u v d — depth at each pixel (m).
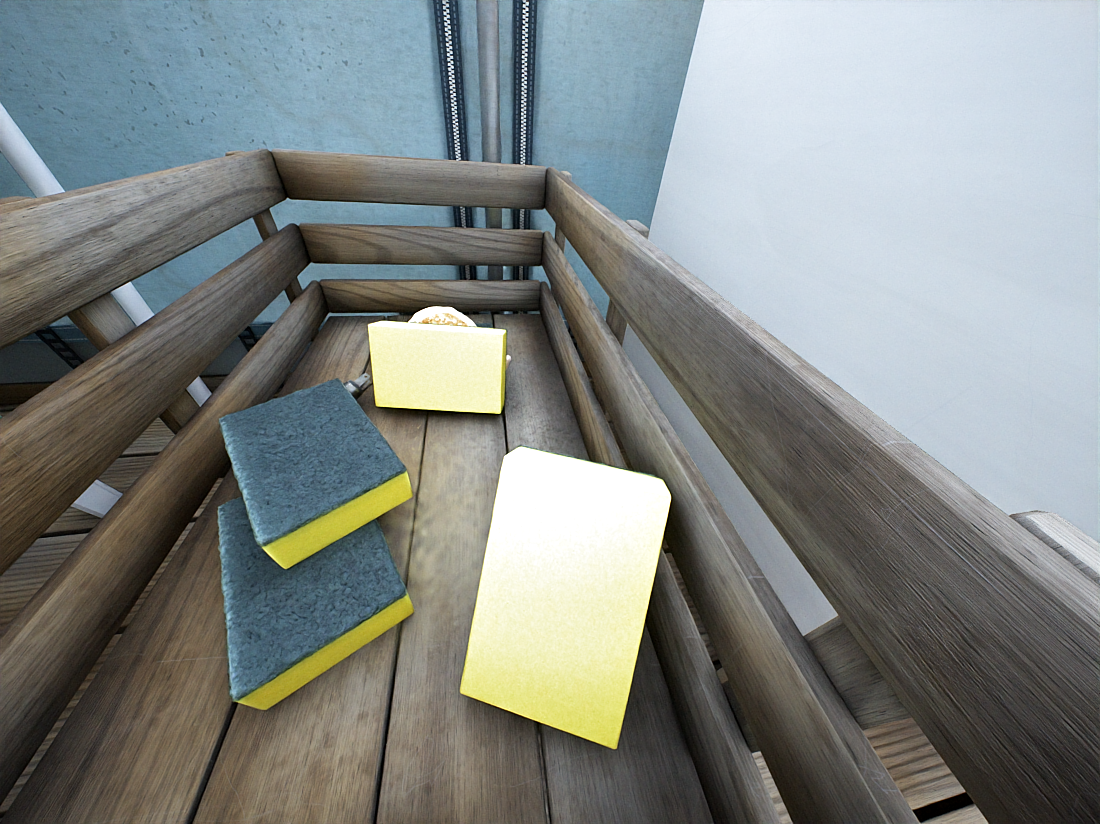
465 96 0.488
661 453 0.217
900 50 0.201
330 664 0.228
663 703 0.229
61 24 0.396
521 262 0.580
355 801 0.188
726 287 0.355
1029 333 0.160
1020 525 0.077
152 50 0.420
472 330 0.385
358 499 0.249
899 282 0.208
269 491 0.242
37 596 0.196
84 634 0.212
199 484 0.302
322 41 0.435
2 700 0.175
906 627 0.092
